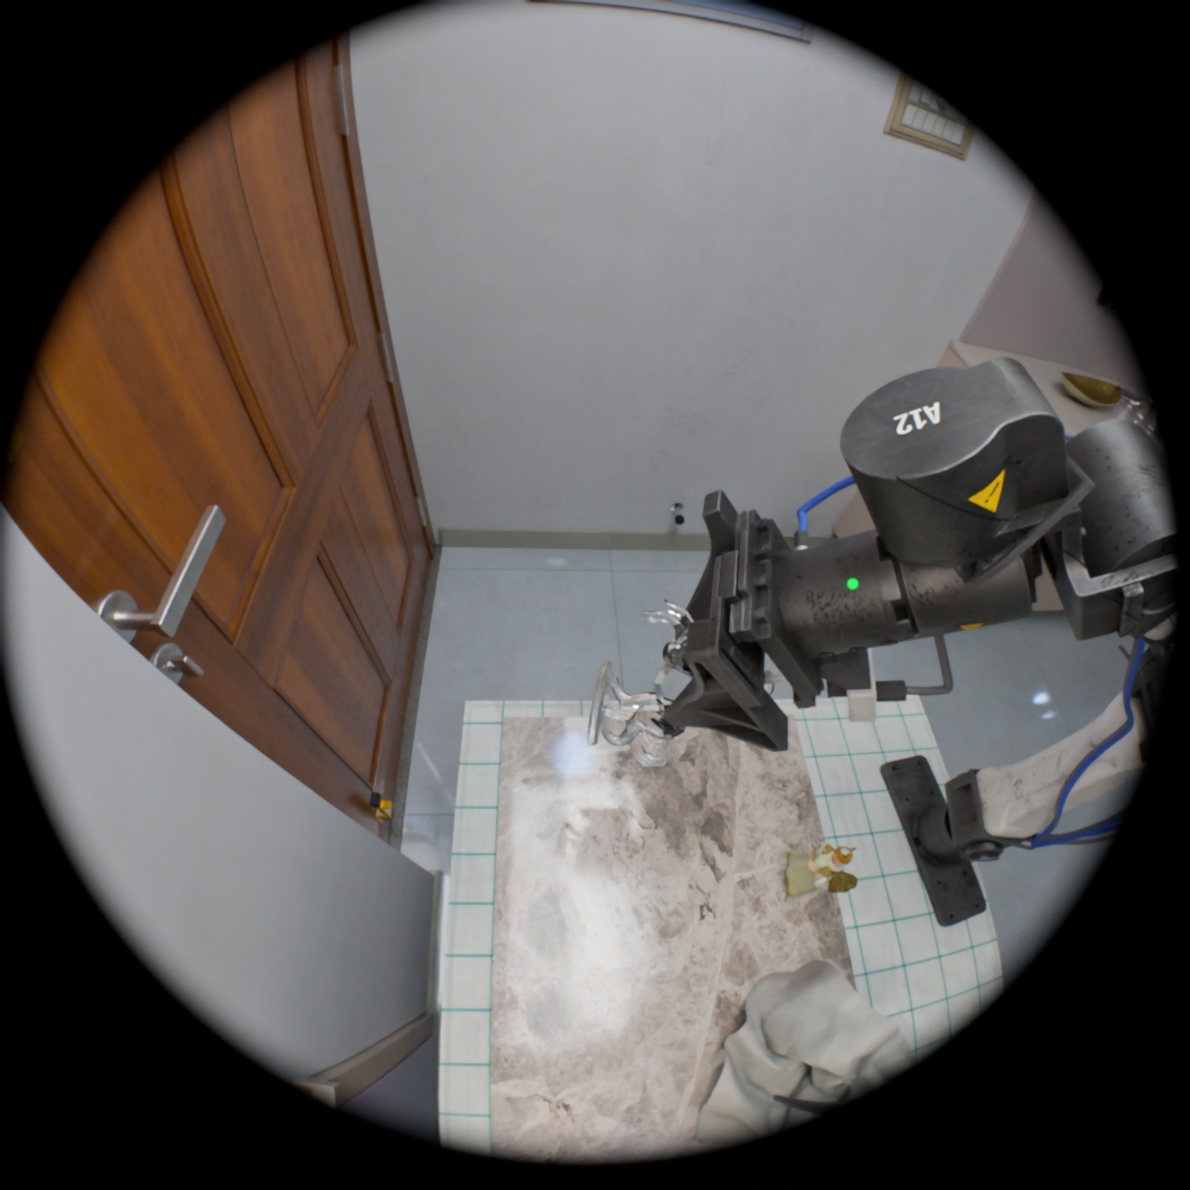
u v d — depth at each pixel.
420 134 0.869
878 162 0.923
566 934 0.491
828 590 0.235
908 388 0.184
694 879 0.532
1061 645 1.797
